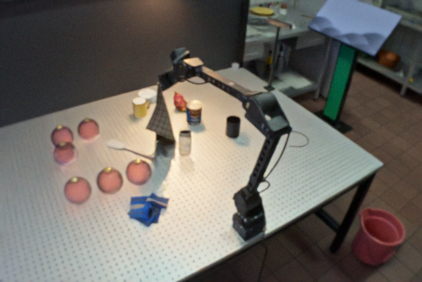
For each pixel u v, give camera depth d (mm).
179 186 1488
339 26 2766
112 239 1242
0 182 1434
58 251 1178
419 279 1976
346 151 1747
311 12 3591
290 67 4153
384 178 2758
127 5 1807
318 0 3455
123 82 2065
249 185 1185
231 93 1099
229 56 2422
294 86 3513
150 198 1383
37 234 1229
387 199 2557
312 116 2007
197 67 1236
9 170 1501
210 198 1440
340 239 2035
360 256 2082
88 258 1166
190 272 1151
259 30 2876
